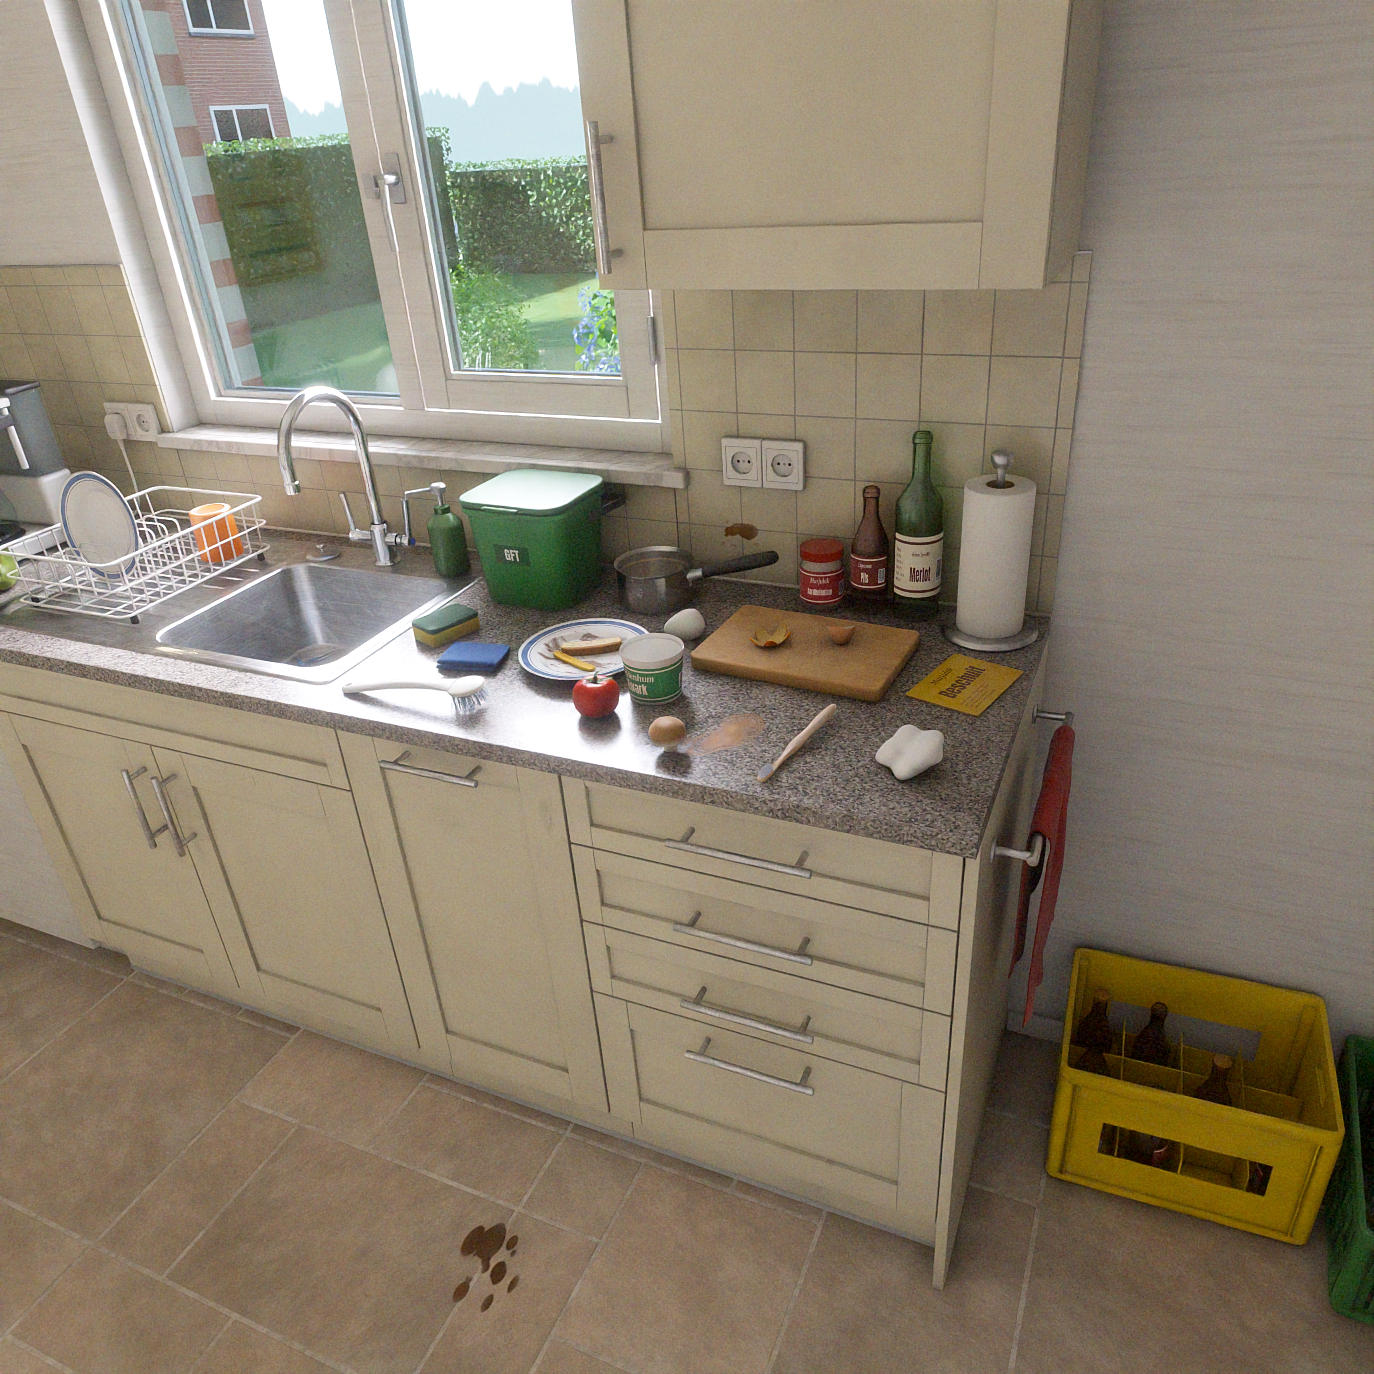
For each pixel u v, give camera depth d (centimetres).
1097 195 138.2
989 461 159.3
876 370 159.8
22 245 220.9
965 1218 175.8
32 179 211.3
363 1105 204.2
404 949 182.2
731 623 166.9
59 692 190.0
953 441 160.1
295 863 184.9
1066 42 105.2
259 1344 164.8
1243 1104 177.1
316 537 222.0
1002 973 182.9
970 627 159.5
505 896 165.3
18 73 200.4
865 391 162.0
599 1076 176.3
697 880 145.3
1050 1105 194.2
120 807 200.1
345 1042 218.2
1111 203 138.0
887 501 168.9
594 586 187.1
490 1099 203.4
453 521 193.5
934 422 160.0
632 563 184.7
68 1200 189.7
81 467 245.3
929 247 118.6
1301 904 173.3
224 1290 173.0
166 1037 223.0
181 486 234.5
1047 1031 206.2
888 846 129.1
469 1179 188.3
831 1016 148.2
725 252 128.2
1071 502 158.0
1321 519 145.4
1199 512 151.4
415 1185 187.9
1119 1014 198.7
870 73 113.6
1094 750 175.4
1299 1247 167.9
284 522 226.7
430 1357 161.4
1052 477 156.7
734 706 148.1
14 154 210.2
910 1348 158.1
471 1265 174.1
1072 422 151.9
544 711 150.3
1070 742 154.2
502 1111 200.9
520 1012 178.3
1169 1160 181.4
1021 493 148.1
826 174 120.1
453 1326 165.4
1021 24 105.4
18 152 209.5
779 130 120.0
